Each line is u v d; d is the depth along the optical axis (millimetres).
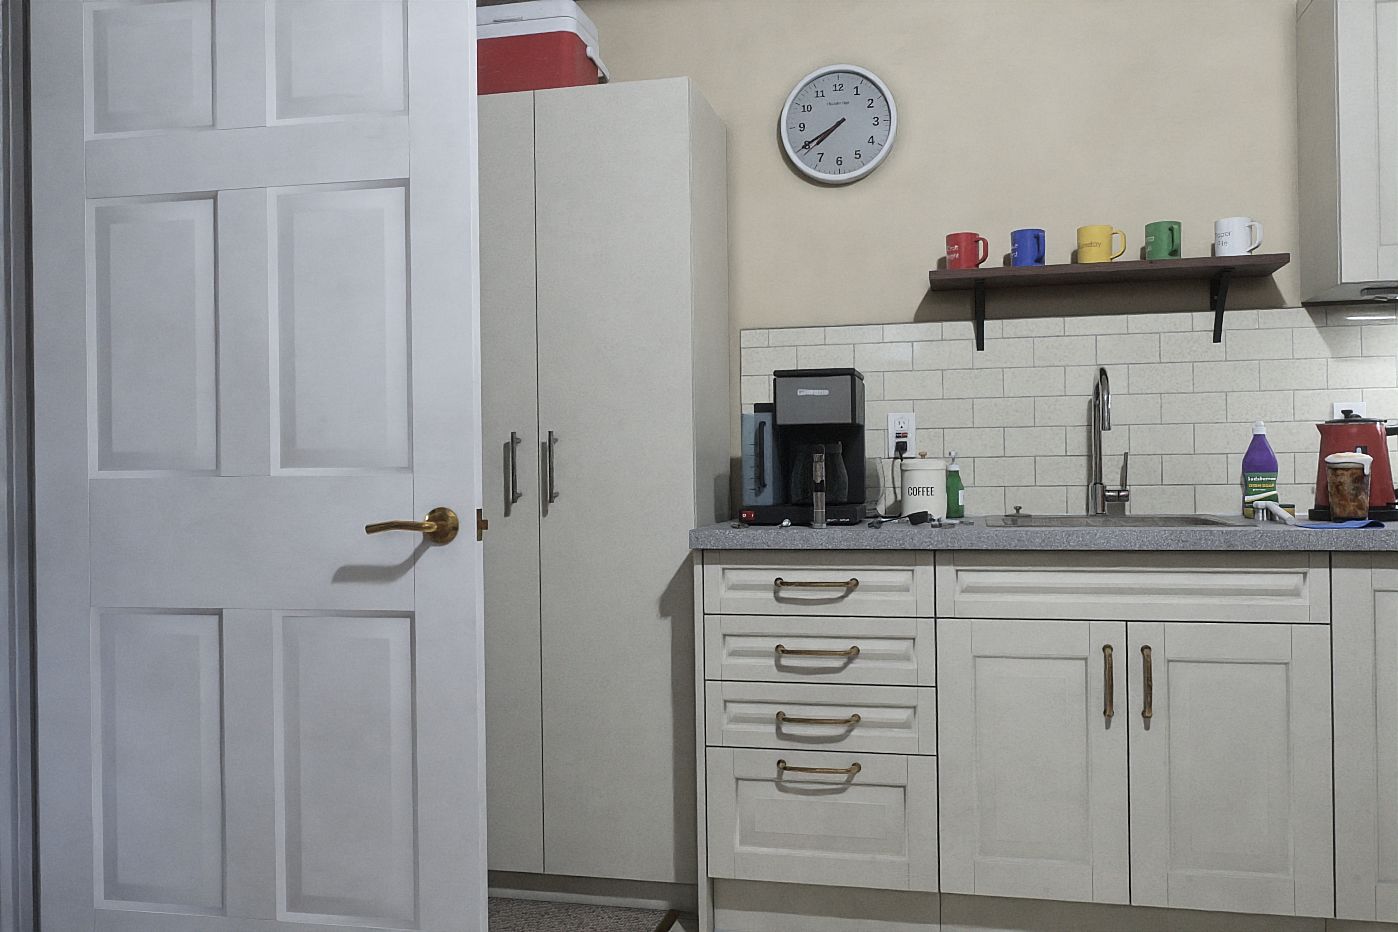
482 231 2815
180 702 2141
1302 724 2278
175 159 2140
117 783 2166
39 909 2244
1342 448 2520
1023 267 2763
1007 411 2957
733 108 3125
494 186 2808
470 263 2030
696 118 2773
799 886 2567
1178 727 2335
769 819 2517
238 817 2116
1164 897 2335
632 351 2730
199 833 2134
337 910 2088
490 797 2812
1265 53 2828
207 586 2128
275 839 2102
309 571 2089
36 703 2245
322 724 2086
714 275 2945
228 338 2120
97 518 2171
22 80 2239
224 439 2121
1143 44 2891
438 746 2041
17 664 2242
